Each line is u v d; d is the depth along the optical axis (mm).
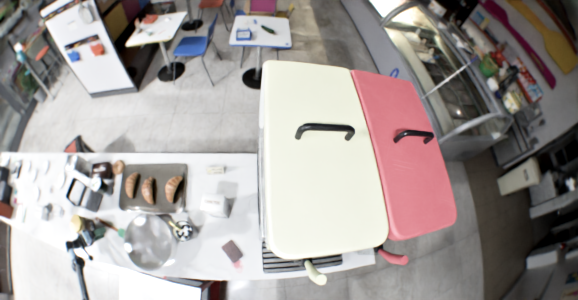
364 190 319
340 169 327
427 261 1863
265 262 823
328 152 336
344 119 372
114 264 672
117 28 1729
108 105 1962
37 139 1455
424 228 307
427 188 344
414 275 1775
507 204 2525
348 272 1717
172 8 2565
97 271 1199
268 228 275
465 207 2277
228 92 2337
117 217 776
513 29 2041
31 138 1413
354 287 1658
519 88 2337
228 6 3263
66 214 674
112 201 800
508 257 2034
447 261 1891
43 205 621
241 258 841
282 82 385
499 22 2368
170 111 2094
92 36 1171
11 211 441
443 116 1967
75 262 418
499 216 2356
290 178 306
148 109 2052
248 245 873
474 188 2467
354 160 339
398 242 1918
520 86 2129
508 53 2411
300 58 2823
